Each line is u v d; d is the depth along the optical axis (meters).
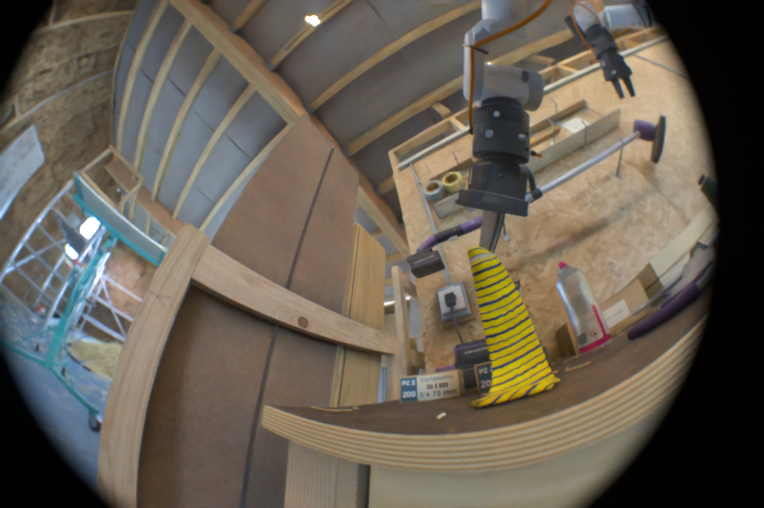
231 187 2.509
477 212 0.822
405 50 1.412
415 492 0.061
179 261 0.213
